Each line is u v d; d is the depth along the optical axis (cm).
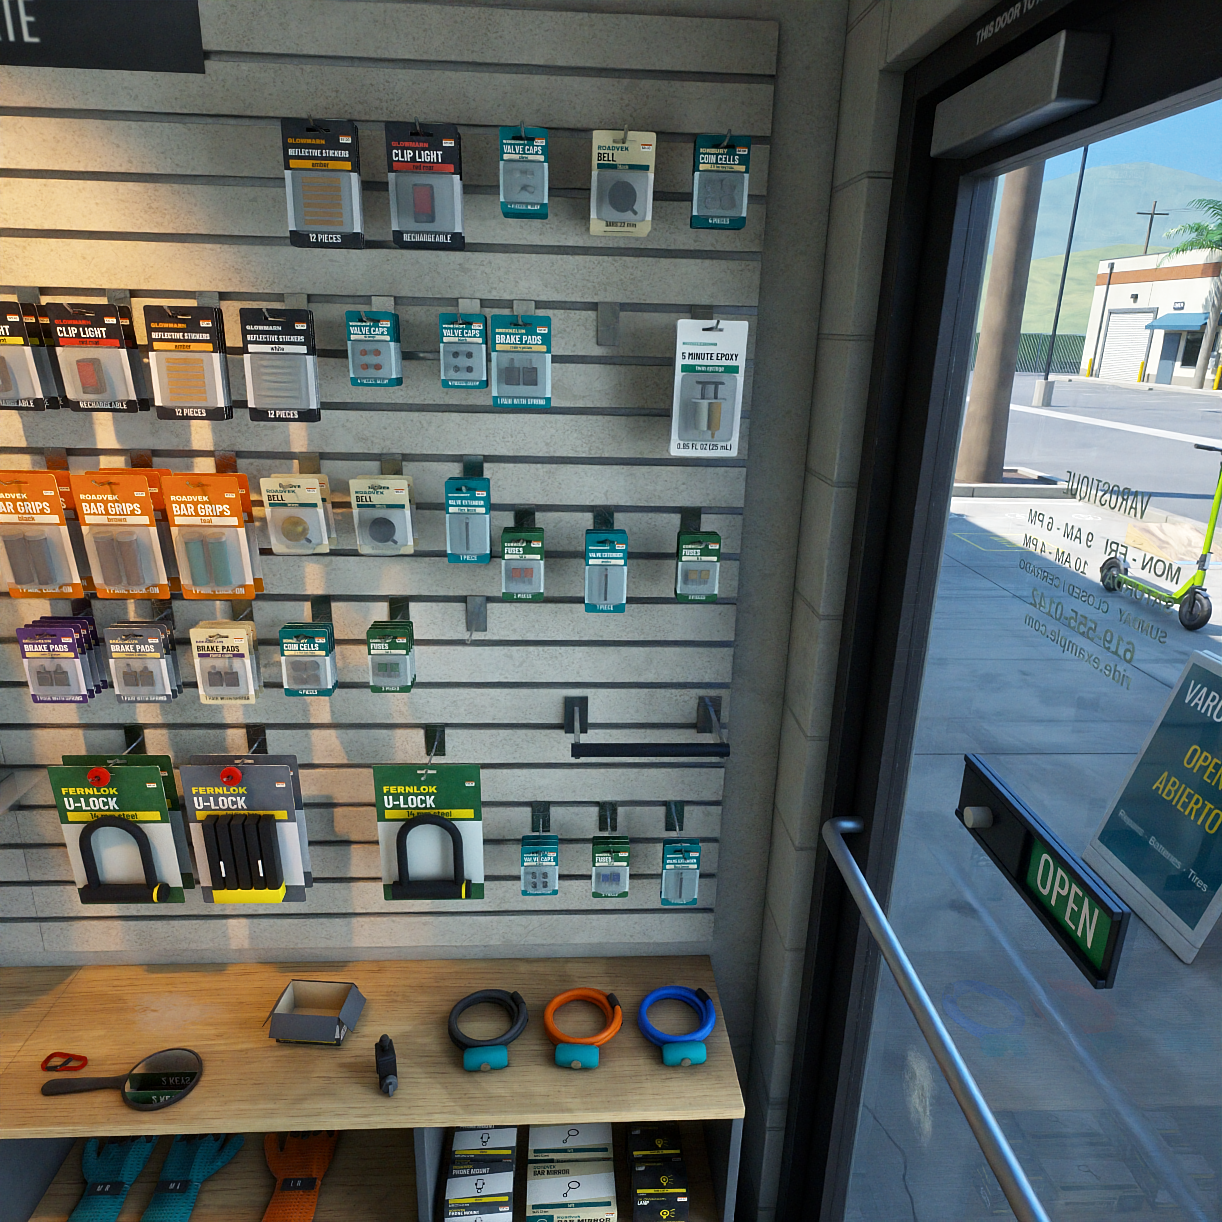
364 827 151.7
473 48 116.2
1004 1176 75.9
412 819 138.5
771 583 144.0
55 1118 129.0
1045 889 83.0
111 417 128.3
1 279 121.8
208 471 131.5
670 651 144.6
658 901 159.8
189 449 130.3
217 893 140.4
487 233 123.3
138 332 124.9
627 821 154.2
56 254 121.2
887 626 121.1
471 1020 149.2
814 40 119.9
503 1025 148.3
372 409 131.0
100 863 140.7
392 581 138.3
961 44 92.6
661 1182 143.7
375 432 131.0
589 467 134.4
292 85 116.4
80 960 159.3
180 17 113.2
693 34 117.1
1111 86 72.3
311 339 117.5
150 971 158.4
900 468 116.9
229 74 115.6
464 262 124.4
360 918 157.4
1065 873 79.7
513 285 125.7
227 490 122.2
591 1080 137.9
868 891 113.5
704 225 114.8
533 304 126.3
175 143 117.8
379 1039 134.9
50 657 128.4
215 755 138.8
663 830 155.2
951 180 102.1
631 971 161.5
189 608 137.9
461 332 117.4
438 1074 138.3
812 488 134.5
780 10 118.5
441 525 135.9
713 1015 147.3
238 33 114.3
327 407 130.6
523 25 115.7
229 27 114.0
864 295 116.3
